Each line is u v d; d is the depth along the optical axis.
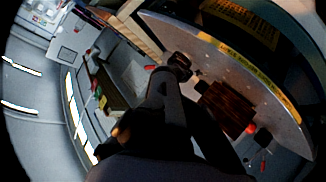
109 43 1.230
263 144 0.203
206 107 0.071
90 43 1.289
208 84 0.406
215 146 0.051
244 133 0.535
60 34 0.785
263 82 0.111
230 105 0.224
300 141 0.067
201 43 0.168
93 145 1.009
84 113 1.174
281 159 0.349
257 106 0.186
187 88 0.759
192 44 0.201
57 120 1.210
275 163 0.368
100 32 1.311
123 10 0.261
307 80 0.357
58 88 1.785
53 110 1.275
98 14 0.269
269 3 0.077
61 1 1.222
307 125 0.062
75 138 1.229
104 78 0.853
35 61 1.202
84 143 1.141
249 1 0.108
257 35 0.229
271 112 0.141
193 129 0.058
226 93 0.237
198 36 0.158
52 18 1.394
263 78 0.112
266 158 0.427
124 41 1.042
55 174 0.413
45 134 0.757
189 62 0.296
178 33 0.199
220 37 0.165
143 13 0.220
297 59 0.238
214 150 0.050
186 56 0.290
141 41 0.405
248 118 0.193
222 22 0.519
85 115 1.156
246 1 0.114
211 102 0.248
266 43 0.215
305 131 0.055
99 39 1.389
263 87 0.116
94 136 1.021
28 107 0.598
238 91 0.221
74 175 0.728
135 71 0.891
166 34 0.257
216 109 0.237
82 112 1.156
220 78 0.252
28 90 0.729
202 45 0.172
